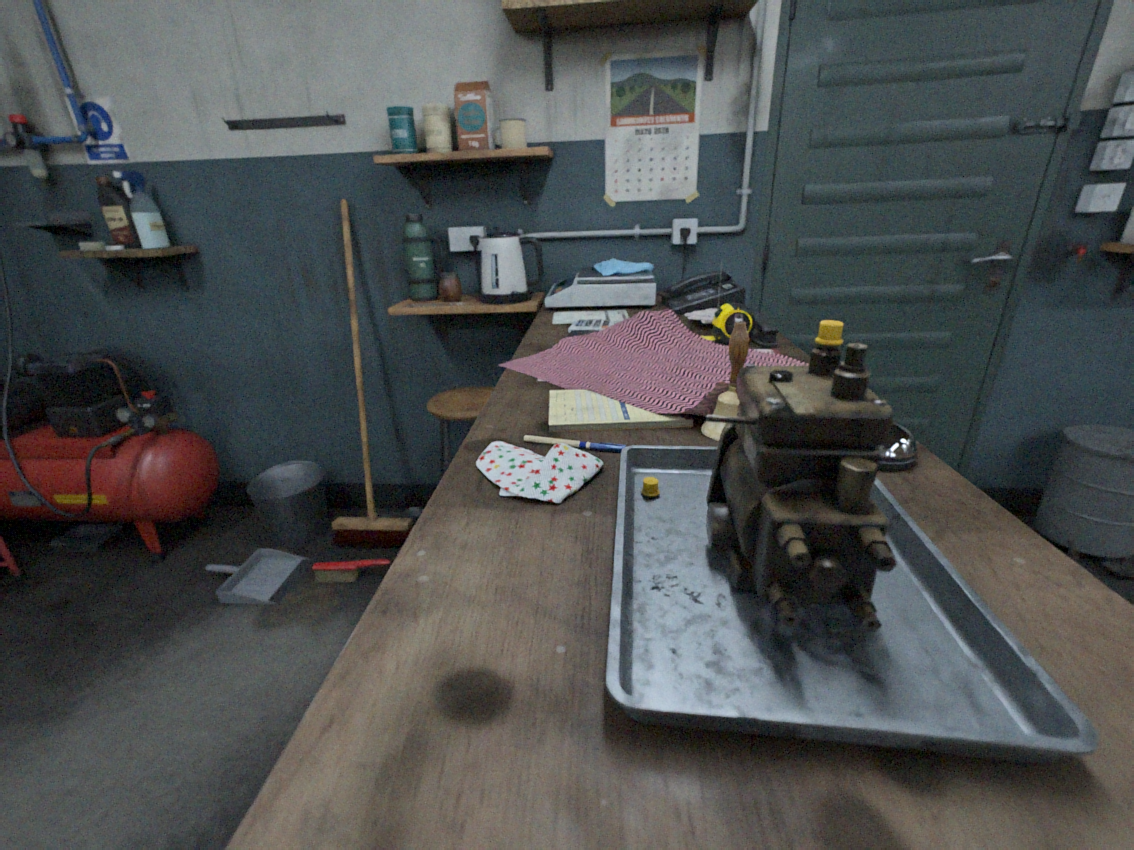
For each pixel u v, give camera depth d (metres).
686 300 1.527
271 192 1.895
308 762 0.326
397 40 1.686
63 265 2.064
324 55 1.718
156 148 1.870
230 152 1.854
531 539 0.535
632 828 0.286
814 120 1.682
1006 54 1.581
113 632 1.729
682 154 1.745
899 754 0.318
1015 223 1.751
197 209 1.939
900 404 2.014
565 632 0.418
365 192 1.870
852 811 0.290
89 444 1.896
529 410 0.863
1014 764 0.312
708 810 0.293
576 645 0.405
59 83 1.816
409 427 2.215
